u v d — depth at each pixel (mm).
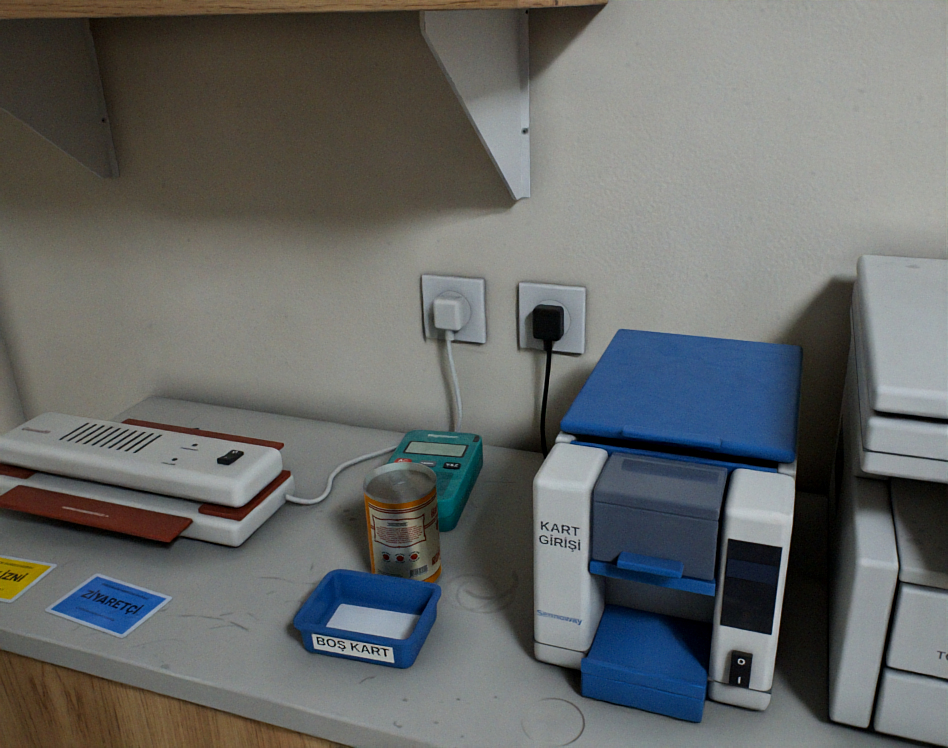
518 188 994
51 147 1215
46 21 1066
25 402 1436
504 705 716
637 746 674
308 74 1043
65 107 1107
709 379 815
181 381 1302
